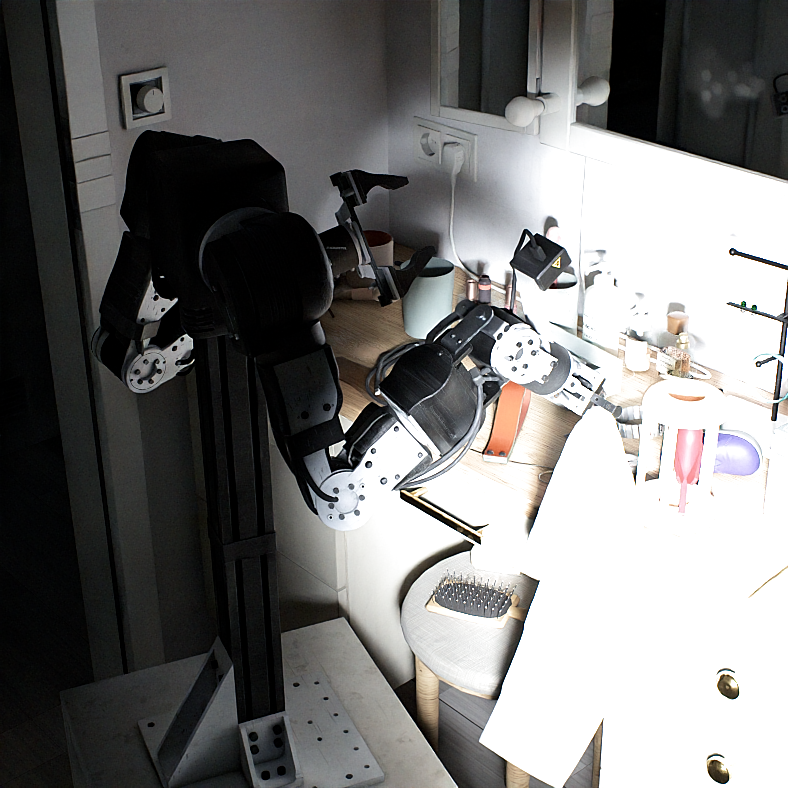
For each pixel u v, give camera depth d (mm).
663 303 2146
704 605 1608
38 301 3335
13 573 2986
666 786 1764
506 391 1945
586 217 2210
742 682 1596
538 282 1381
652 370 2103
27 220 3244
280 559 2315
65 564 3013
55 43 2030
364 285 2365
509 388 1948
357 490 1357
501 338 1373
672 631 1668
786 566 1651
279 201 1425
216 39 2207
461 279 2417
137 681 1920
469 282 2275
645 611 1635
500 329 1369
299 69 2333
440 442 1400
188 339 1672
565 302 2141
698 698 1677
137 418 2334
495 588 2123
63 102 2064
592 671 1712
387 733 1821
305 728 1817
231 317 1329
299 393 1337
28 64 2086
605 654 1695
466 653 1988
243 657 1693
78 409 2331
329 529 2172
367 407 1411
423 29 2355
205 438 1584
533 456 1884
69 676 2682
